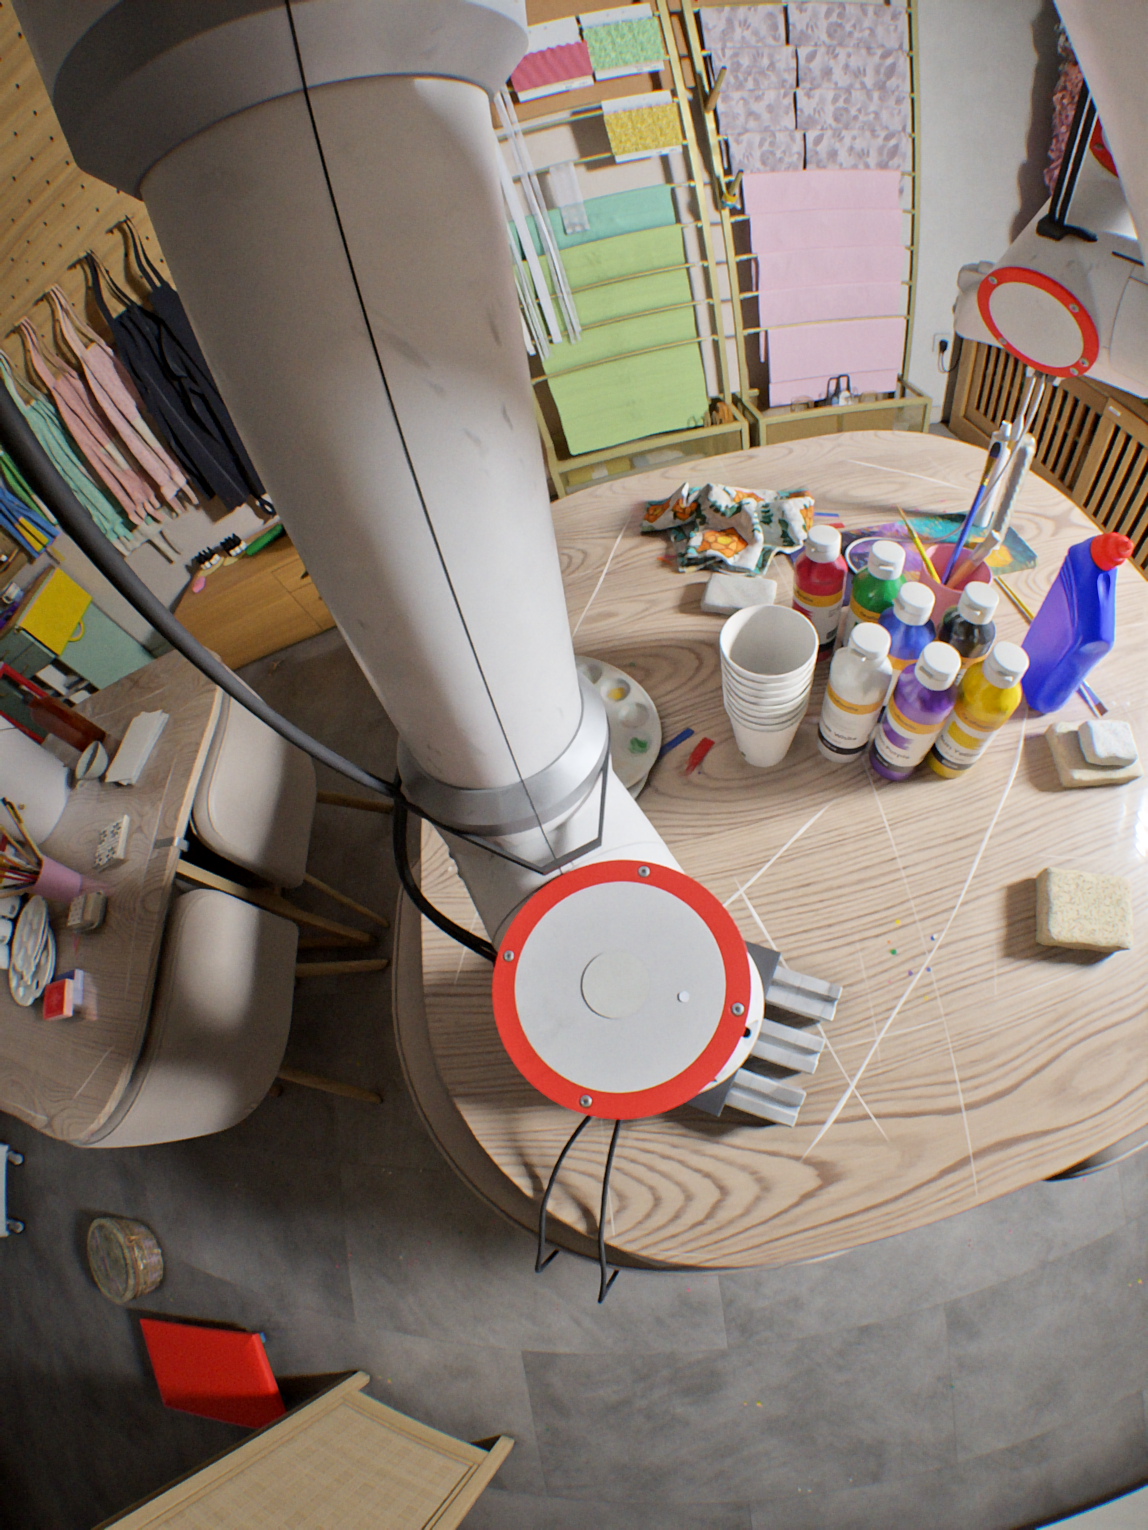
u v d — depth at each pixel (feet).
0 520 4.657
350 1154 3.442
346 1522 0.934
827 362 5.212
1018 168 2.816
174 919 2.146
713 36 2.048
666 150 3.100
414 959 1.746
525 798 0.784
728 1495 1.473
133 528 5.809
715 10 1.804
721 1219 1.062
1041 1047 1.040
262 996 2.575
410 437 0.361
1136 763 1.243
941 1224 2.298
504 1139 1.294
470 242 0.279
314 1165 3.428
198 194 0.170
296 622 6.677
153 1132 1.827
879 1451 1.438
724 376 5.390
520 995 0.724
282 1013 2.715
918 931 1.307
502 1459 1.754
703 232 3.875
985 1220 2.206
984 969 1.198
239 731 2.858
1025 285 0.513
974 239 3.793
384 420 0.341
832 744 1.547
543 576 0.573
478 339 0.338
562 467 5.735
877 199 3.392
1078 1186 2.070
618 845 0.851
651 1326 2.397
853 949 1.338
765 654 1.455
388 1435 1.751
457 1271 2.825
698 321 5.111
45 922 2.139
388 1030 3.943
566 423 5.785
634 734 1.815
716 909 0.720
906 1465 1.306
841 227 3.735
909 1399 1.628
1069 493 4.344
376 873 4.737
